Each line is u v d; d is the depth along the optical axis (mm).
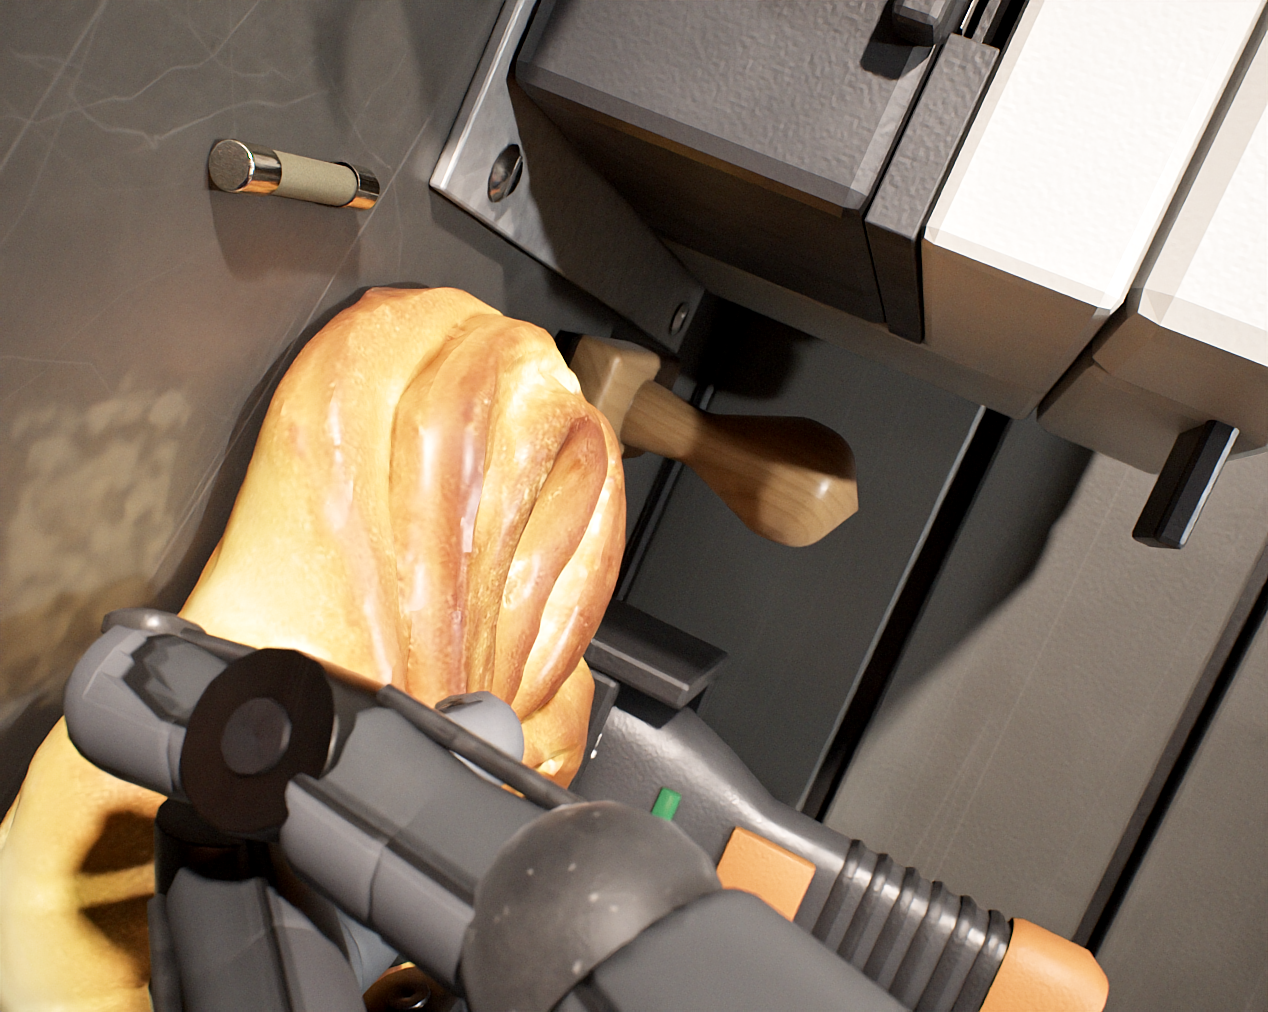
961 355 294
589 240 285
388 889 87
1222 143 188
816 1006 73
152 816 163
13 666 165
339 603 181
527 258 264
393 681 184
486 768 95
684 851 85
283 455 182
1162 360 204
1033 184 192
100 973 164
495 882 84
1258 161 186
